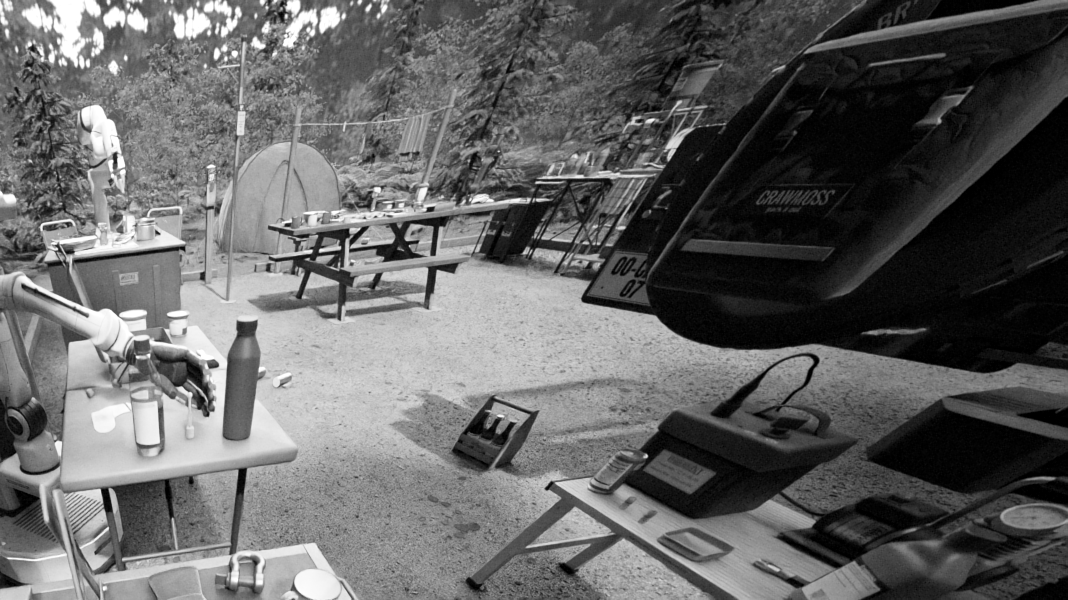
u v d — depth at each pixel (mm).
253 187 6799
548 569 1532
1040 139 798
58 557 1474
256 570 780
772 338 1139
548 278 4465
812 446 838
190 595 737
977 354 1010
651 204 1446
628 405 2349
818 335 1073
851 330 1036
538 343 3145
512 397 2545
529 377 2729
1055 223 799
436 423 2396
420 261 3630
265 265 6094
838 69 863
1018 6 717
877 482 1707
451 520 1776
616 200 3890
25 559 1475
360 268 3641
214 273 6088
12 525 1594
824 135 903
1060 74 709
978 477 939
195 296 5358
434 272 3879
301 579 713
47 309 962
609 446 2072
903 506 793
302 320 4143
